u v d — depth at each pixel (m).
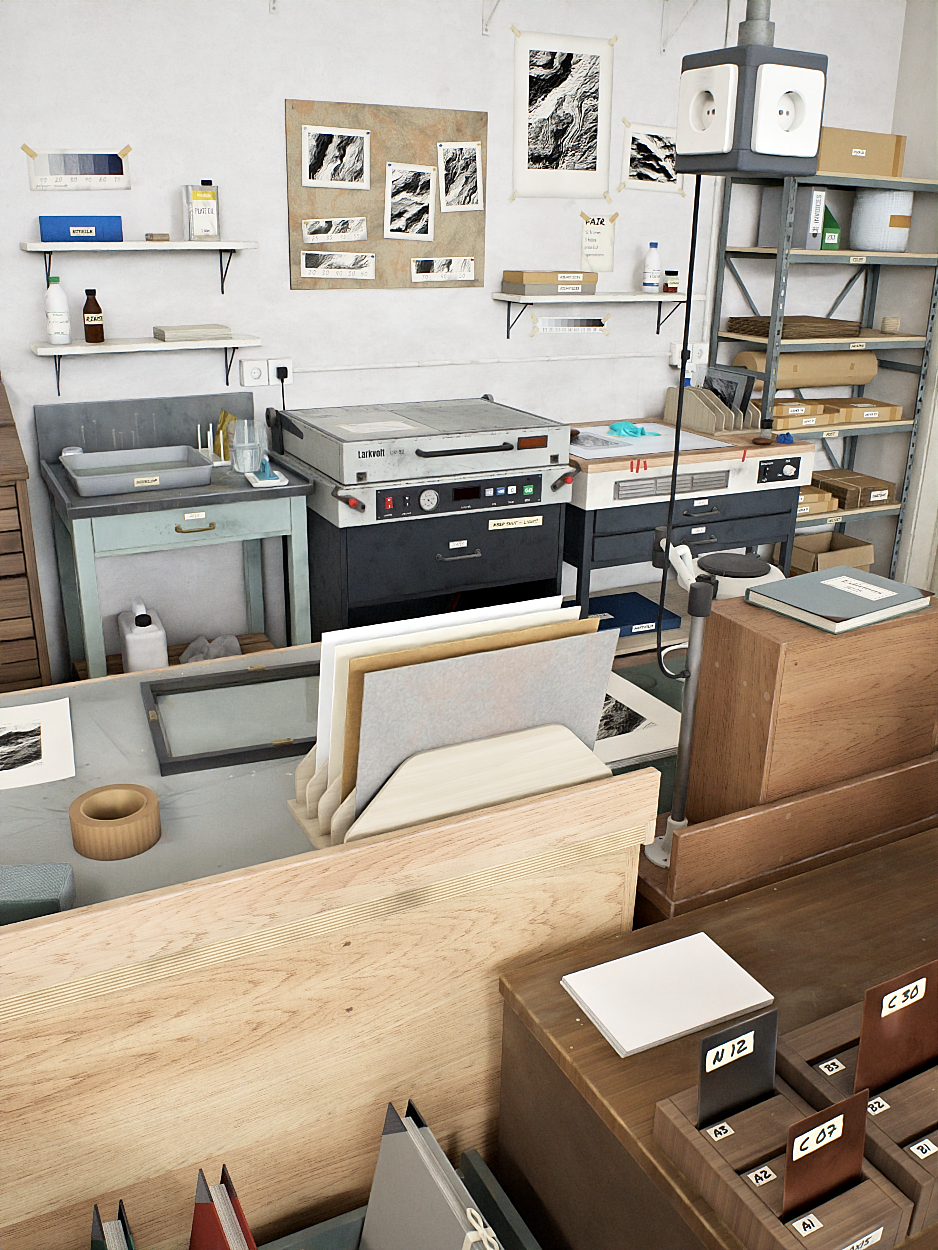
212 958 1.178
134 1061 1.181
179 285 3.442
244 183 3.430
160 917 1.131
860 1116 0.970
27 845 1.336
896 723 1.640
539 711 1.334
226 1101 1.260
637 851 1.442
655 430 4.132
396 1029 1.347
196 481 3.127
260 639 3.803
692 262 1.237
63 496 2.933
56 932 1.080
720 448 3.825
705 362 4.463
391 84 3.538
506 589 3.994
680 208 4.211
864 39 4.349
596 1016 1.253
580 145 3.921
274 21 3.305
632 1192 1.128
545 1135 1.301
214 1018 1.212
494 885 1.336
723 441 3.952
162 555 3.711
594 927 1.453
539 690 1.314
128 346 3.253
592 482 3.544
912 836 1.658
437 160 3.683
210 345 3.366
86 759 1.553
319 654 1.947
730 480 3.818
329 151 3.503
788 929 1.433
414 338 3.878
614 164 4.015
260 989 1.229
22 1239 1.190
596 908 1.442
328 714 1.357
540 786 1.374
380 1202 1.290
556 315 4.114
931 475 4.736
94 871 1.287
